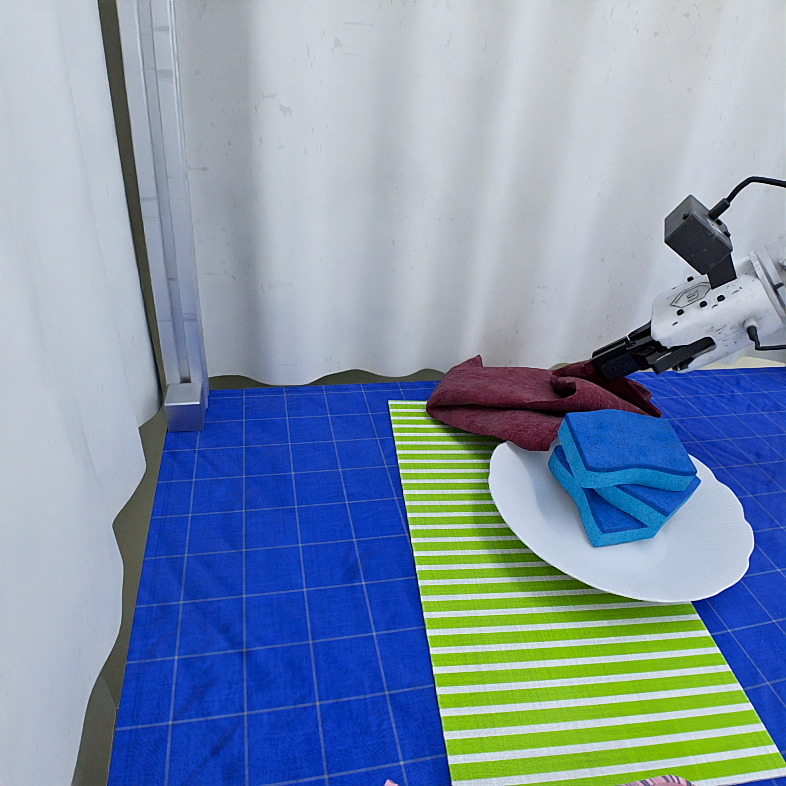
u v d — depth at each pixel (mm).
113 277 505
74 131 356
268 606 428
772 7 579
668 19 565
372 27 523
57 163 342
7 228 246
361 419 642
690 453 637
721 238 454
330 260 638
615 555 486
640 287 718
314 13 496
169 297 557
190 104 528
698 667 406
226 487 532
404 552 484
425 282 671
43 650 286
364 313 689
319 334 676
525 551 491
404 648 408
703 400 739
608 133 620
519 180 630
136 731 342
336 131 566
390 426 635
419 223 622
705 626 441
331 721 359
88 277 395
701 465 544
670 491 479
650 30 573
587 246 700
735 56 585
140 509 896
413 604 441
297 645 403
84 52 409
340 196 604
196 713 355
